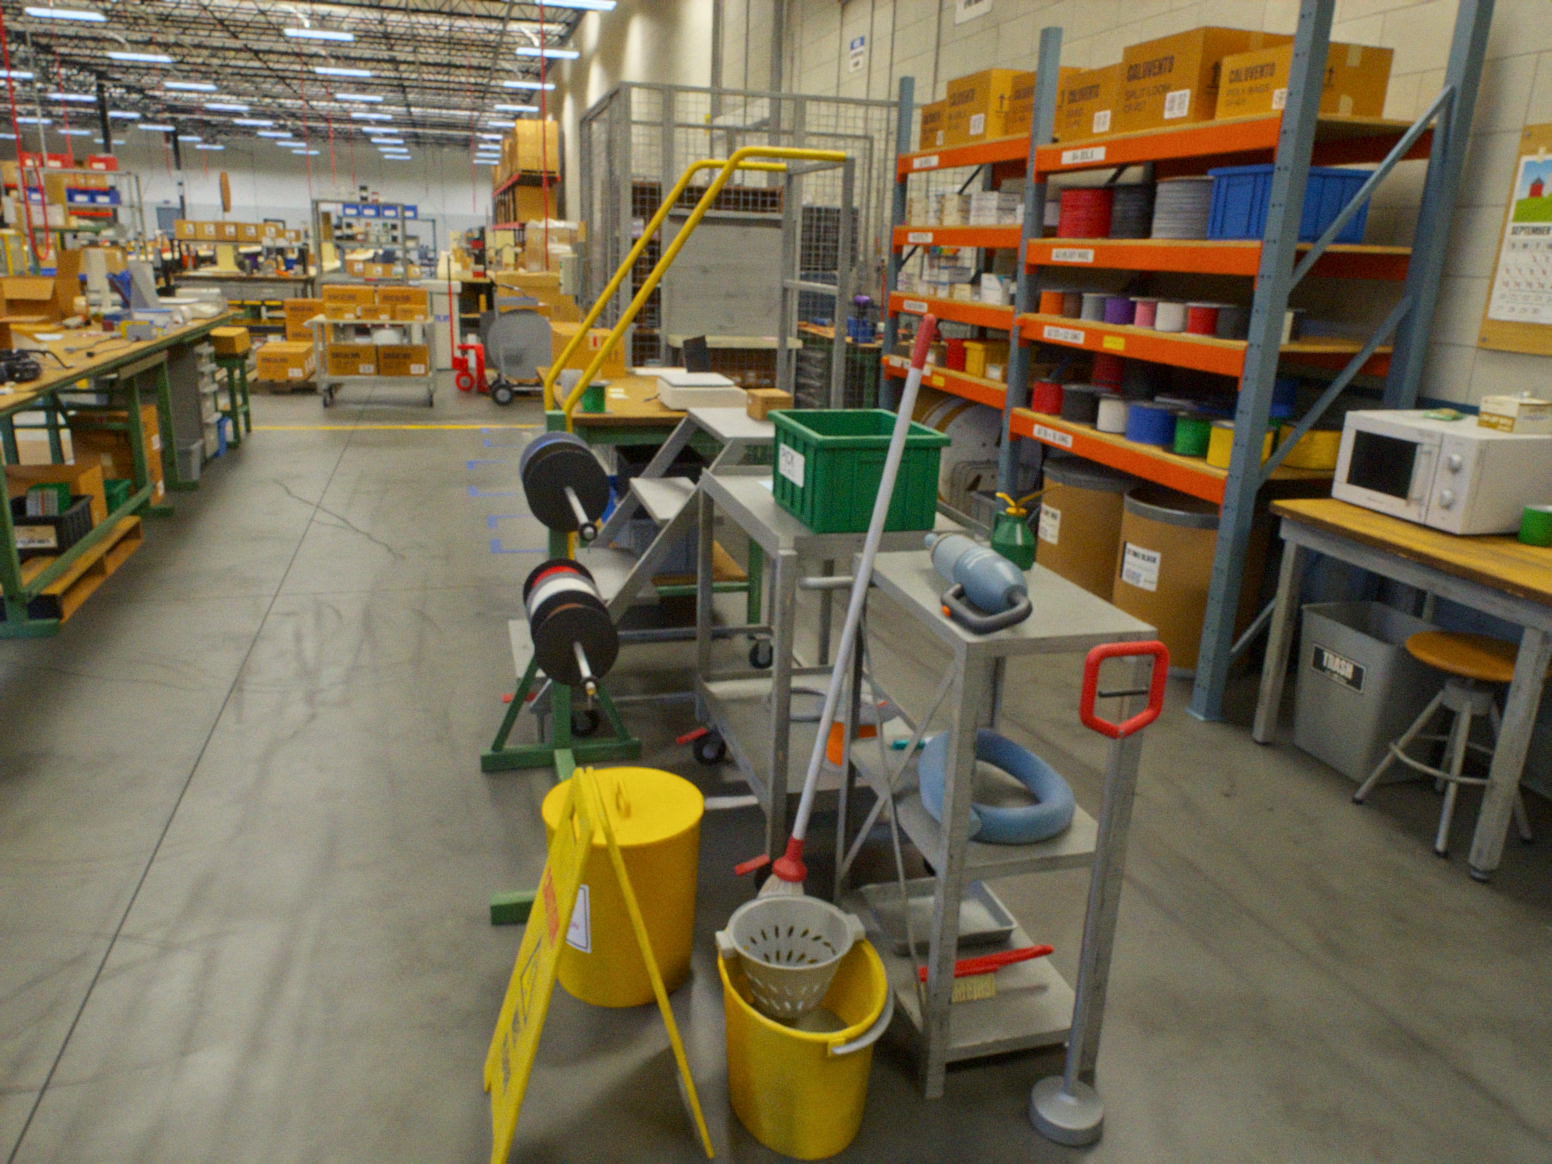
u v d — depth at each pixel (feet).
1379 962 7.922
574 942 7.094
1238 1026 7.203
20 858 8.578
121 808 9.362
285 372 32.911
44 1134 6.004
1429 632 9.911
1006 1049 6.551
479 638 13.608
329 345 30.999
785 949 6.740
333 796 9.691
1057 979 7.075
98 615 13.908
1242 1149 6.206
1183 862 9.141
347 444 25.550
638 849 6.802
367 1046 6.740
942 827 6.074
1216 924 8.303
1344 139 12.133
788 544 7.657
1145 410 13.086
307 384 32.992
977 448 18.626
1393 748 9.917
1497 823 8.821
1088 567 14.843
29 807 9.324
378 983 7.307
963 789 5.930
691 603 15.223
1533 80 10.333
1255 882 8.885
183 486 20.577
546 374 16.034
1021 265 15.390
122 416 18.387
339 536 17.886
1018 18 19.431
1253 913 8.461
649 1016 7.092
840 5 27.764
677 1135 6.156
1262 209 11.009
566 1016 7.063
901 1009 6.811
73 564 14.583
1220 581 11.639
